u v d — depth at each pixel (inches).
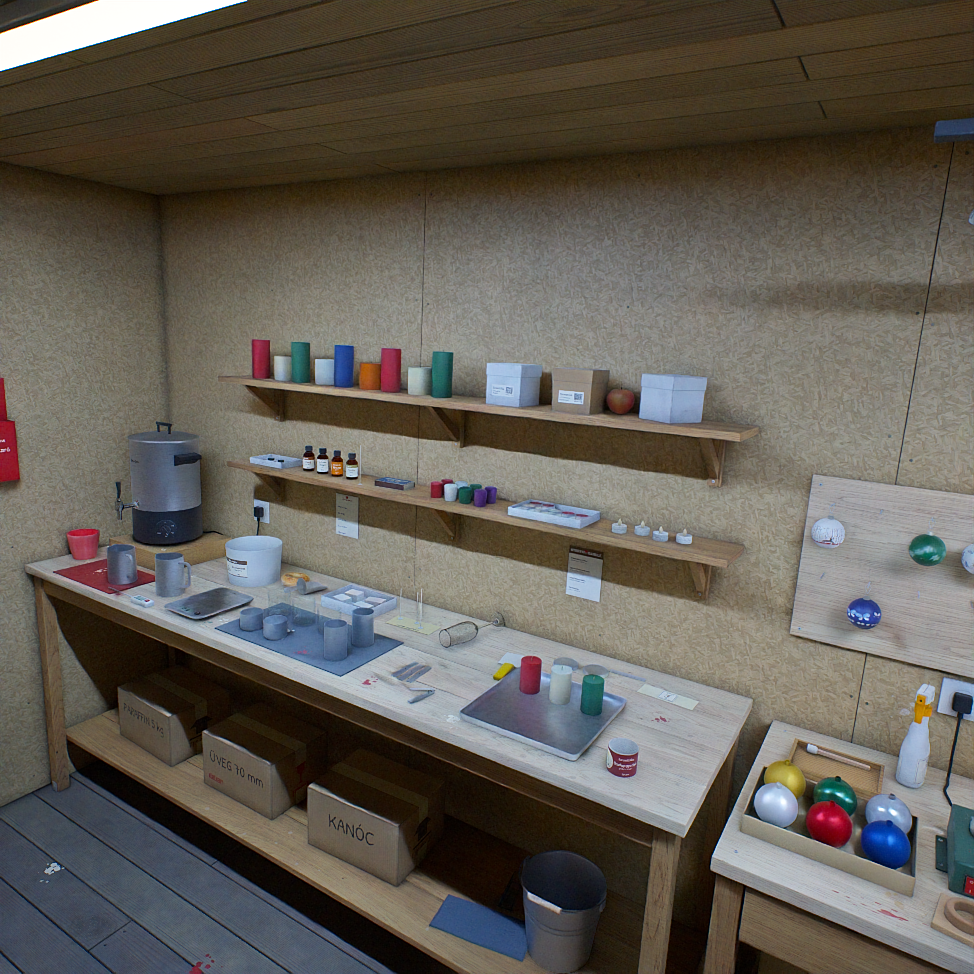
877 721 66.59
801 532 67.60
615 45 45.36
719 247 67.62
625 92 53.74
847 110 55.15
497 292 80.81
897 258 60.29
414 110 60.75
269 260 98.76
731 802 75.32
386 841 80.04
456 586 90.20
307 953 81.43
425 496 84.15
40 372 98.16
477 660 77.65
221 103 61.60
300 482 102.15
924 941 45.23
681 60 47.19
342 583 99.04
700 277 68.94
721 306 68.33
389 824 79.39
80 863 93.06
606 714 67.46
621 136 65.20
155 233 109.22
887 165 59.68
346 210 90.38
